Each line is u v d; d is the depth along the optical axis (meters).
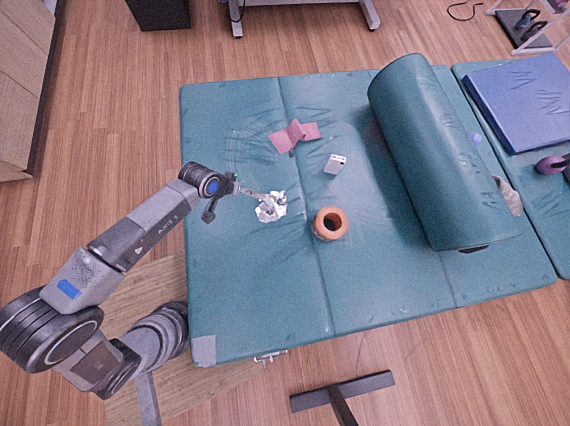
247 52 1.798
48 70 1.580
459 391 1.165
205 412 1.061
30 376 1.053
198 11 1.904
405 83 0.766
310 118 0.963
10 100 1.228
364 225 0.832
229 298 0.720
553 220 0.900
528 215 0.914
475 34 2.084
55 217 1.288
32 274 1.188
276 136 0.917
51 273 1.196
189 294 0.721
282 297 0.732
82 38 1.719
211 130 0.910
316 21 1.974
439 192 0.682
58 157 1.403
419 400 1.140
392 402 1.129
